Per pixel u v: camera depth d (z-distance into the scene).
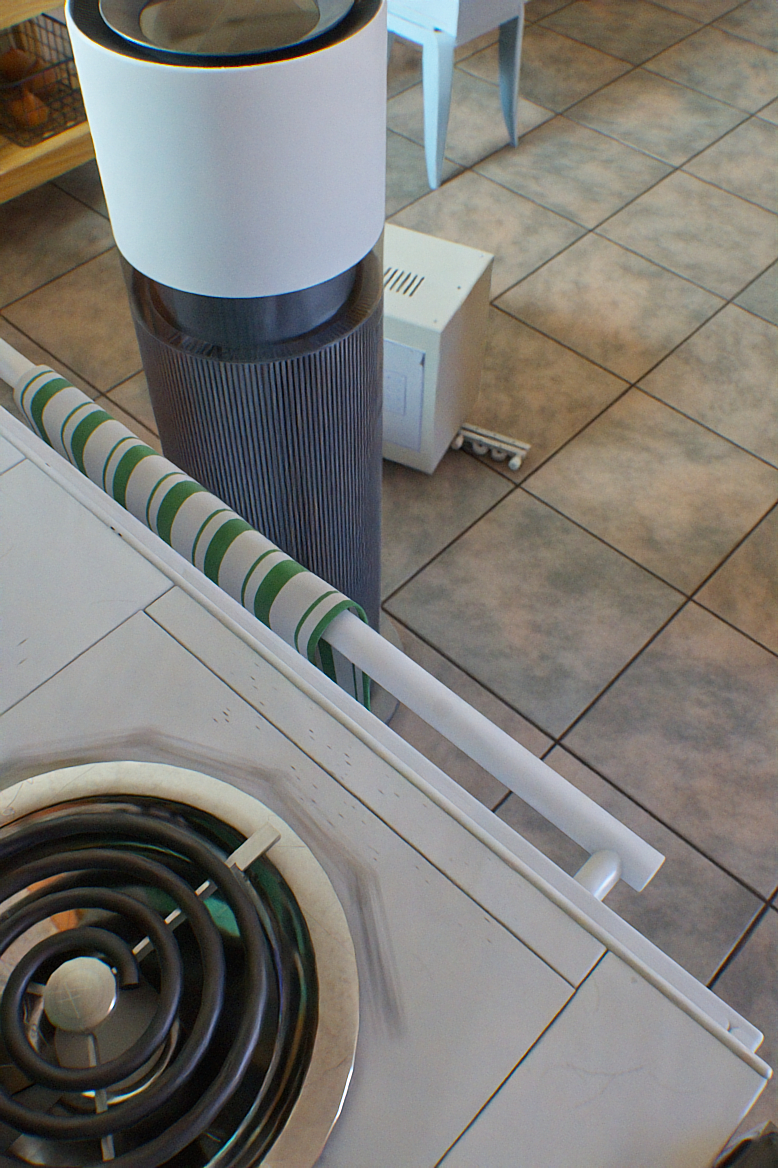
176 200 0.771
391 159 2.364
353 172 0.797
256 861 0.406
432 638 1.564
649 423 1.852
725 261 2.150
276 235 0.795
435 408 1.591
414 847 0.409
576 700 1.502
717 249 2.175
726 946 1.287
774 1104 1.176
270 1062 0.372
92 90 0.744
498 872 0.403
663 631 1.578
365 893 0.397
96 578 0.486
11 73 2.142
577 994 0.375
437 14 1.995
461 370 1.648
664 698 1.506
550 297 2.065
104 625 0.470
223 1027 0.390
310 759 0.431
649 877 0.502
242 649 0.464
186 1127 0.328
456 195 2.279
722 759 1.447
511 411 1.864
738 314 2.044
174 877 0.380
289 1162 0.336
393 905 0.394
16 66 2.137
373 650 0.577
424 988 0.375
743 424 1.855
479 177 2.325
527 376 1.922
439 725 0.557
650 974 0.378
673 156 2.395
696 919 1.308
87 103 0.770
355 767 0.429
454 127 2.455
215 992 0.355
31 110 2.019
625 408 1.874
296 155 0.749
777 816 1.395
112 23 0.730
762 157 2.402
